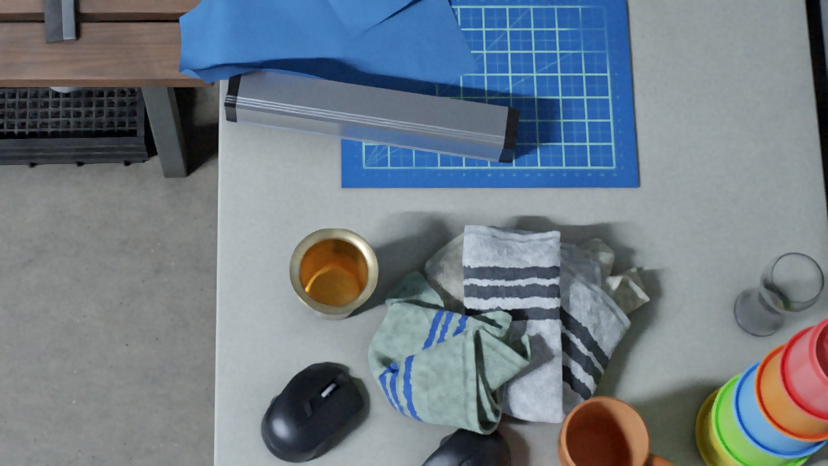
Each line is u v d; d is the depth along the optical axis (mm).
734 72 1734
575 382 1597
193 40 1796
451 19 1752
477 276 1609
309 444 1585
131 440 2360
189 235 2454
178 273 2436
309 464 1611
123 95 2489
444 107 1675
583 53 1739
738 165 1702
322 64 1741
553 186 1694
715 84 1730
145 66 2077
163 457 2352
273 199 1696
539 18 1752
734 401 1484
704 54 1741
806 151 1706
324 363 1634
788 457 1466
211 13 1774
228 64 1742
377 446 1616
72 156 2421
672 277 1666
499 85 1729
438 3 1757
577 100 1723
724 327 1649
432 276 1654
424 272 1670
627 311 1644
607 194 1694
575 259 1631
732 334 1647
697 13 1756
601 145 1707
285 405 1594
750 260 1670
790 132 1713
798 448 1455
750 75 1733
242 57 1744
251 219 1689
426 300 1632
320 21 1754
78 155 2421
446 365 1566
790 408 1367
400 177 1699
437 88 1729
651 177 1699
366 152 1707
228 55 1745
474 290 1609
